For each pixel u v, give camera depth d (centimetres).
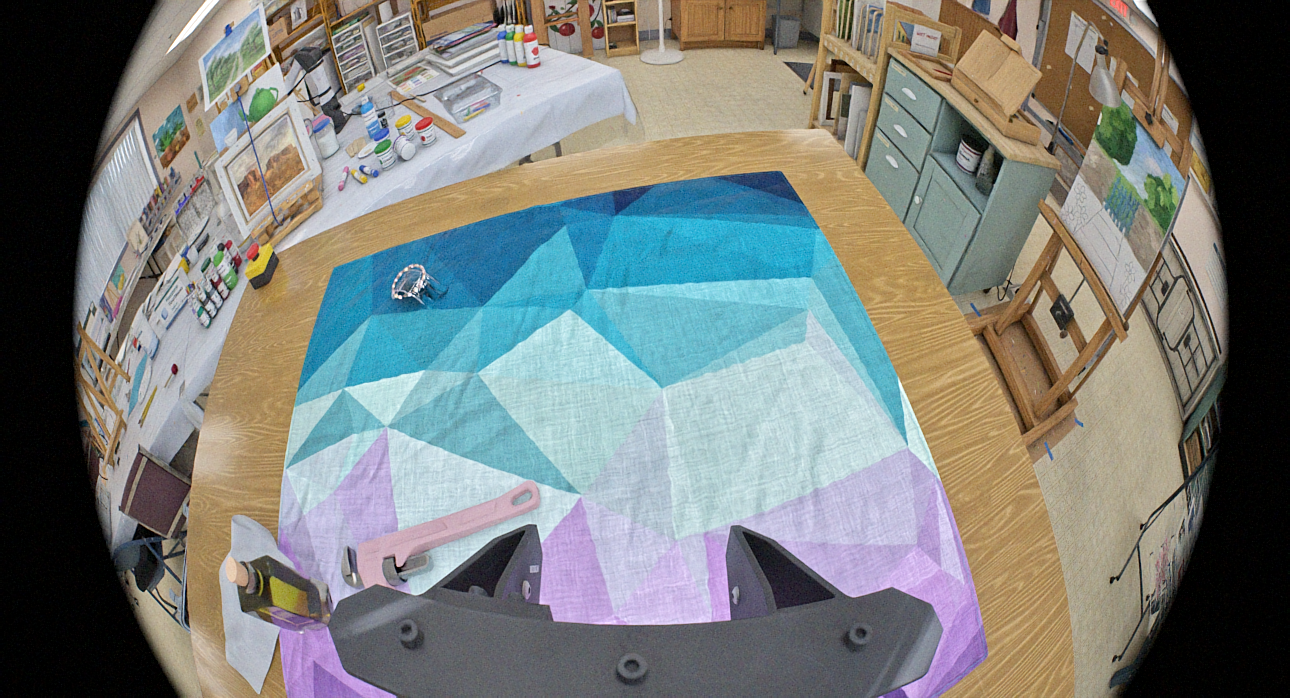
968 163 133.2
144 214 152.8
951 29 138.9
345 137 132.7
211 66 48.7
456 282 60.2
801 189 69.9
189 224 184.0
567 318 55.3
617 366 51.0
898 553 35.8
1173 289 104.8
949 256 145.4
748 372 49.7
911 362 49.2
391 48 302.0
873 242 62.1
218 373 51.8
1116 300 71.6
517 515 39.9
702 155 76.2
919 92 137.9
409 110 134.9
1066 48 96.8
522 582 10.4
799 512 39.9
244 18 50.3
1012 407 130.4
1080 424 118.0
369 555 35.0
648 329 53.8
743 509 40.6
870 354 50.1
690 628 6.0
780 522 39.5
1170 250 104.0
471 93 134.5
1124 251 64.8
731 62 317.6
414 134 118.4
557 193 71.1
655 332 53.5
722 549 38.4
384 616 5.4
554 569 37.5
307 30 243.1
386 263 64.2
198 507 34.8
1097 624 58.1
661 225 64.8
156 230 162.5
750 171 73.0
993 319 147.7
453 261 62.9
